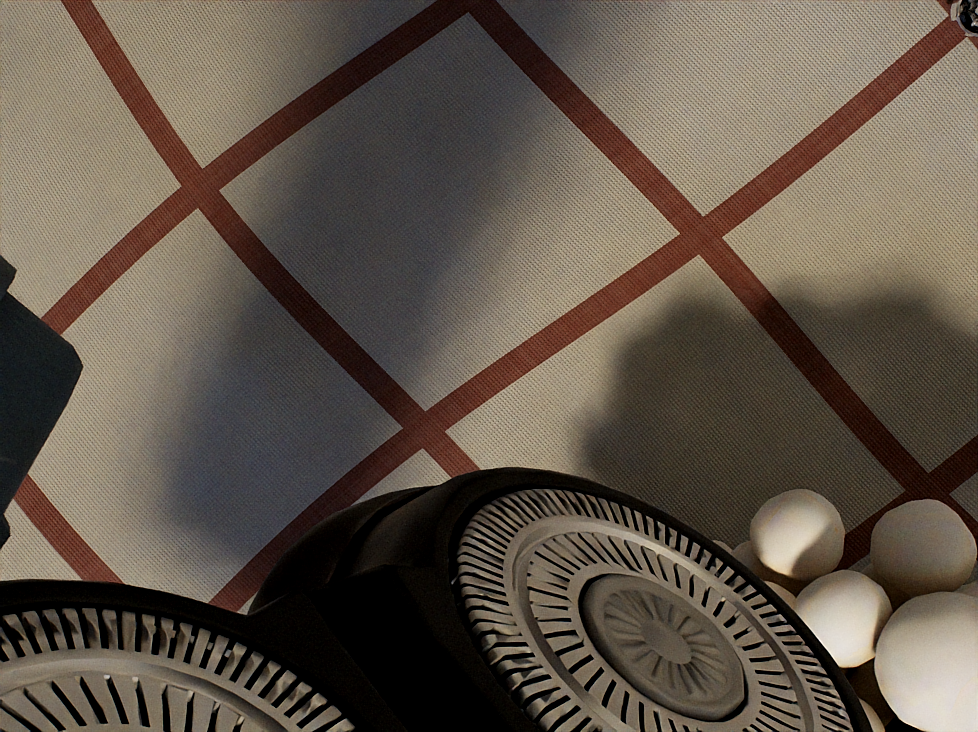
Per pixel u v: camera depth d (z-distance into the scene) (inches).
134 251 11.28
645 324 10.95
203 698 2.27
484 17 11.08
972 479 10.74
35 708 2.14
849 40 10.85
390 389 11.10
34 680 2.20
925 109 10.81
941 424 10.77
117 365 11.28
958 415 10.76
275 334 11.18
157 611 2.39
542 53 11.04
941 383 10.77
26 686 2.16
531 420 11.01
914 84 10.81
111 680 2.23
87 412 11.29
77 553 11.28
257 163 11.21
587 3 11.02
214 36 11.25
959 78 10.79
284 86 11.20
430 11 11.12
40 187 11.35
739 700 2.87
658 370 10.94
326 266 11.16
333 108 11.17
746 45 10.91
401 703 2.59
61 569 11.29
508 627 2.71
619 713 2.67
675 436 10.92
